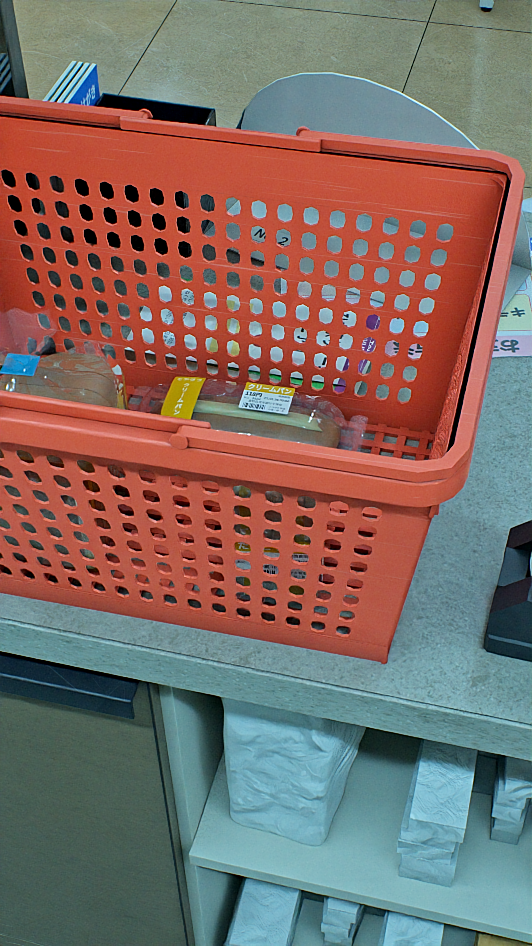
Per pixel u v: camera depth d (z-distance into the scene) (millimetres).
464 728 988
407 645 1020
